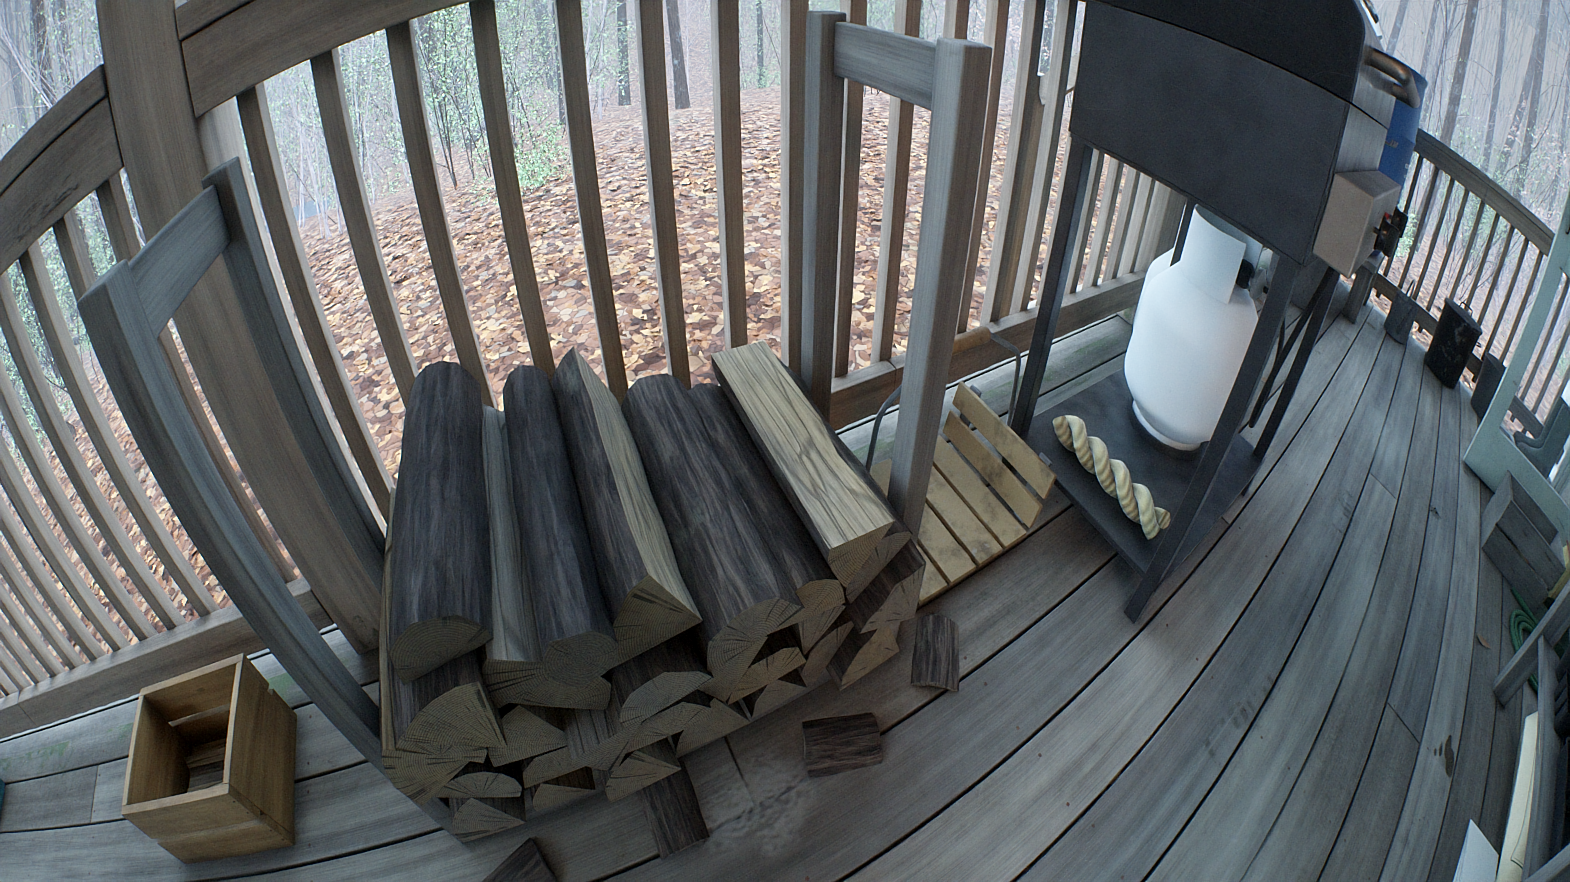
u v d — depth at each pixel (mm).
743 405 801
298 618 387
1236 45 527
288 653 370
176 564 568
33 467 302
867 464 945
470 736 461
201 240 321
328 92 487
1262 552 1035
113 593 479
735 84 775
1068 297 1458
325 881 532
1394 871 454
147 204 352
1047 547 1085
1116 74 719
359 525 616
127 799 338
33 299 252
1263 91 514
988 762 782
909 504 741
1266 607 929
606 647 488
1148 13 631
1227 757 722
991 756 789
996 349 1348
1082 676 876
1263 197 561
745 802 746
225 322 488
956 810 732
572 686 493
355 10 438
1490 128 6936
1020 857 670
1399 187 624
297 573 1593
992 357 1355
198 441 279
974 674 895
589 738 563
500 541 564
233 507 317
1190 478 1066
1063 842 677
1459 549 928
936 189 530
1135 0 642
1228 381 938
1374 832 526
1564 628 375
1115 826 681
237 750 503
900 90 563
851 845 701
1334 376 1587
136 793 367
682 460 724
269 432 586
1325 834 566
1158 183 1490
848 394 1158
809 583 644
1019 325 1351
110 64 240
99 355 178
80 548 408
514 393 695
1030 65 1016
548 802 626
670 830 696
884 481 1179
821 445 761
